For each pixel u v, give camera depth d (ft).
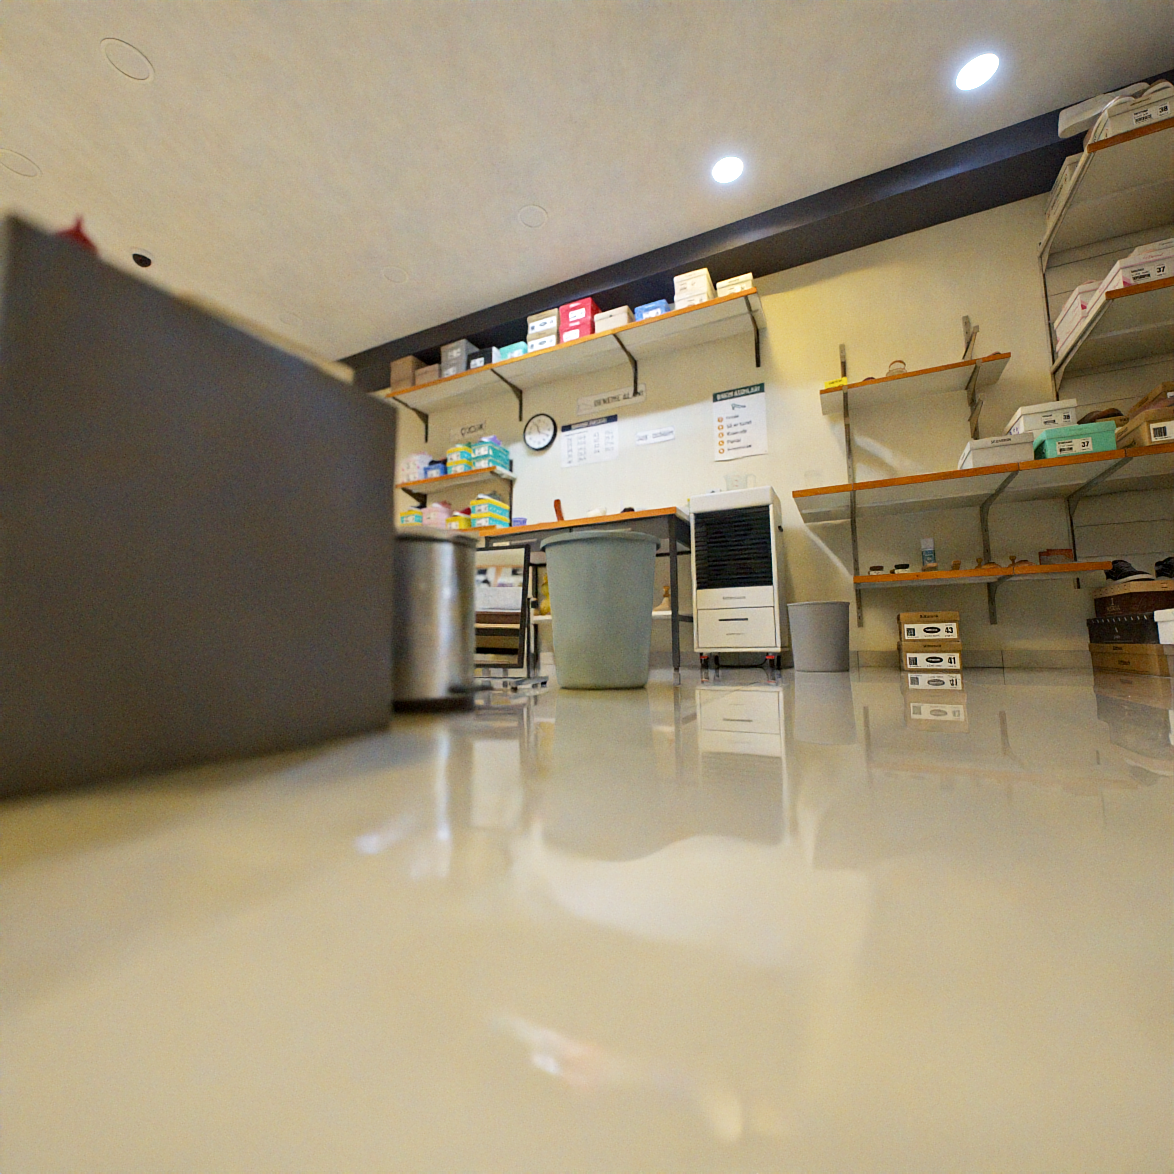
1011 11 6.499
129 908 0.885
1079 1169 0.433
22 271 1.586
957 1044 0.568
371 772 1.826
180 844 1.173
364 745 2.329
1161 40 6.833
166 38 6.684
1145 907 0.852
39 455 1.596
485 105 7.559
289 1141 0.465
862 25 6.629
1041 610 8.085
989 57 7.001
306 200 9.131
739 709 3.433
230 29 6.595
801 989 0.661
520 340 12.524
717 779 1.679
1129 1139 0.458
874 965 0.708
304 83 7.236
